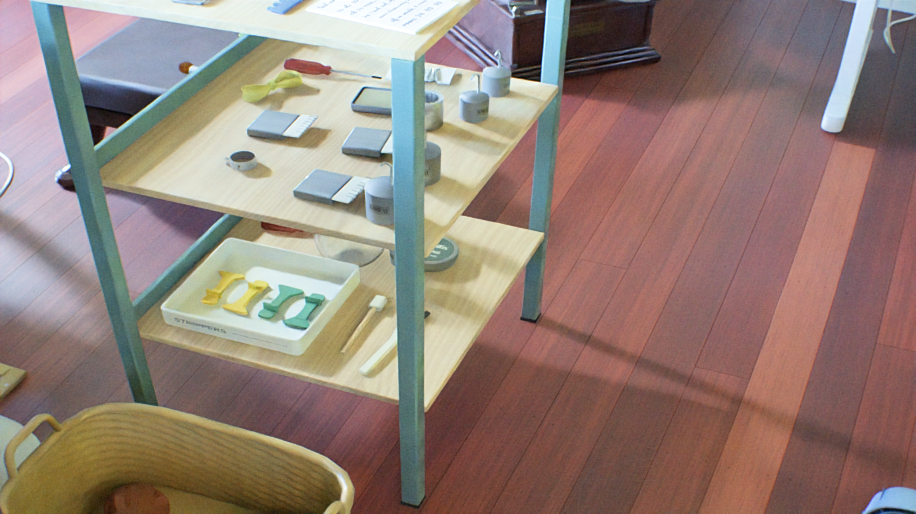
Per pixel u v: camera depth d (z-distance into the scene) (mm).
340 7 1048
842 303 1813
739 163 2132
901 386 1662
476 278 1550
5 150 2134
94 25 2556
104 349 1700
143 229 1940
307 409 1611
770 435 1582
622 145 2173
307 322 1460
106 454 1429
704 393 1648
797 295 1827
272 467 1377
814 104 2317
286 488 1395
